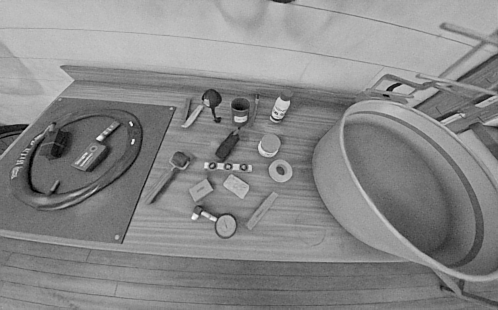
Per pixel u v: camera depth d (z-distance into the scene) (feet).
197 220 1.084
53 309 2.484
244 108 1.541
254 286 3.006
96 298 2.654
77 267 2.854
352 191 0.865
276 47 1.353
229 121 1.599
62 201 1.025
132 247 0.960
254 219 1.084
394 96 1.282
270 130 1.588
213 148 1.409
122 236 0.975
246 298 2.894
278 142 1.307
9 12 1.100
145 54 1.481
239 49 1.393
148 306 2.688
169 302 2.752
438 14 0.987
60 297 2.586
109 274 2.864
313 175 1.334
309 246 1.061
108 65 1.613
